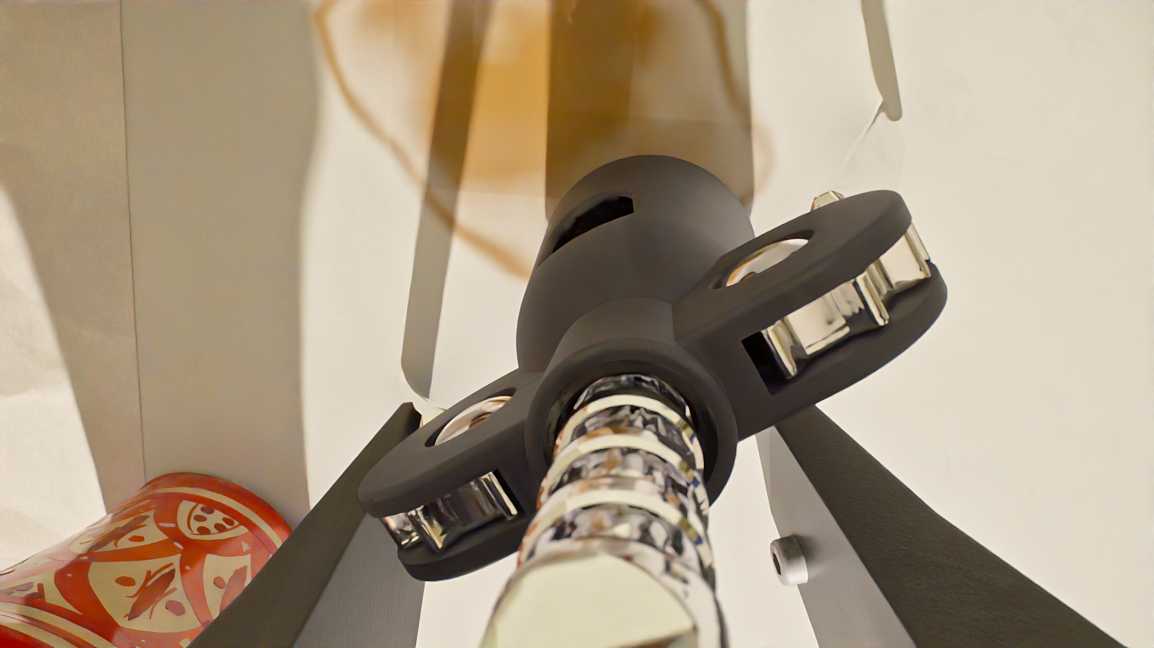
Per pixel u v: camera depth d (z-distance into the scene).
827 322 0.074
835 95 0.169
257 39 0.173
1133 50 0.163
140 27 0.174
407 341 0.186
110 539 0.156
